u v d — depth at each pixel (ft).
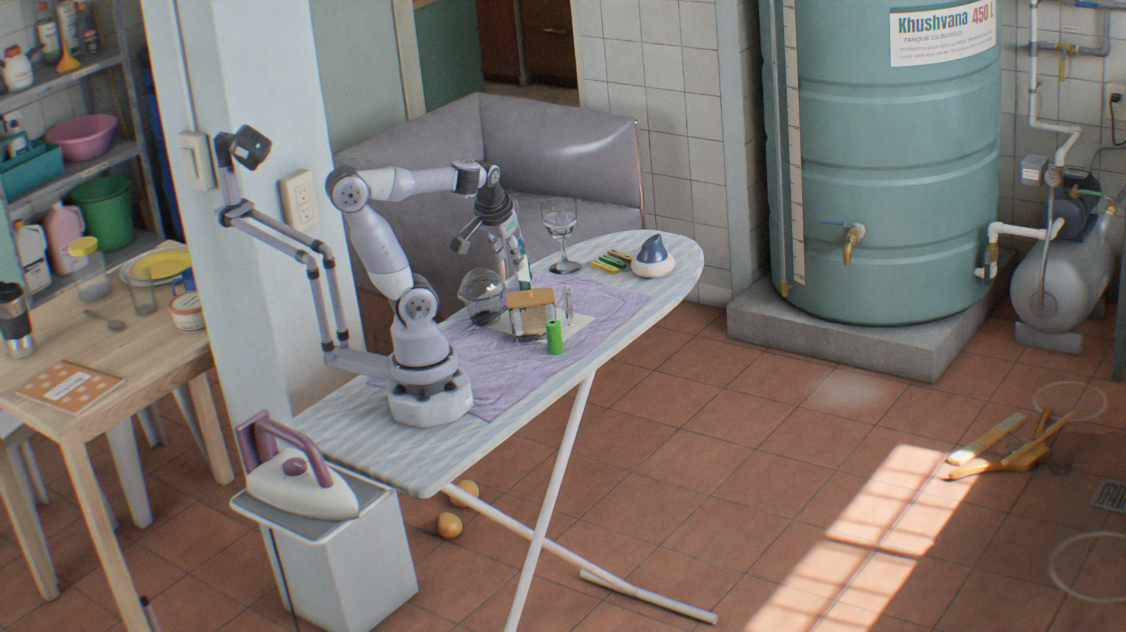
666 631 9.703
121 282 10.347
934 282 12.974
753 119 13.801
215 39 7.822
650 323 8.331
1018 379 12.776
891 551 10.433
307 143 8.628
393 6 15.917
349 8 15.103
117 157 15.672
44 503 11.433
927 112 12.288
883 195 12.581
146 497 11.126
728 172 13.965
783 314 13.587
